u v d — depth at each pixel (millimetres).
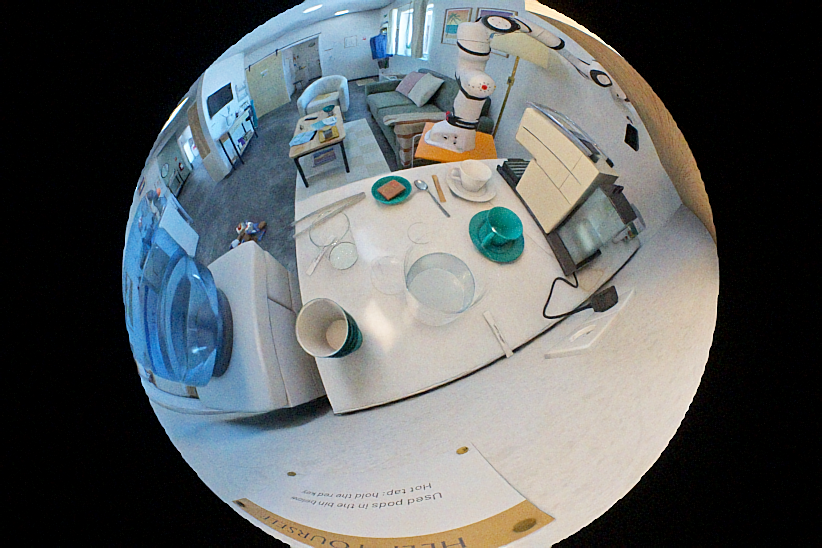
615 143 460
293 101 2892
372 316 365
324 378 315
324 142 1256
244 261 280
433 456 103
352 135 1947
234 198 1575
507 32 156
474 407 179
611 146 501
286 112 2552
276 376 245
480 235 437
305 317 237
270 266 353
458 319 372
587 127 584
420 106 1507
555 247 424
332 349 276
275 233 1410
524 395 149
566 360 168
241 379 205
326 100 1714
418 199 469
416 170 509
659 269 138
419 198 470
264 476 52
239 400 188
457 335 361
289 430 218
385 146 1861
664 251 160
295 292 458
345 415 310
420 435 150
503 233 437
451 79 1250
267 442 142
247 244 293
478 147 760
